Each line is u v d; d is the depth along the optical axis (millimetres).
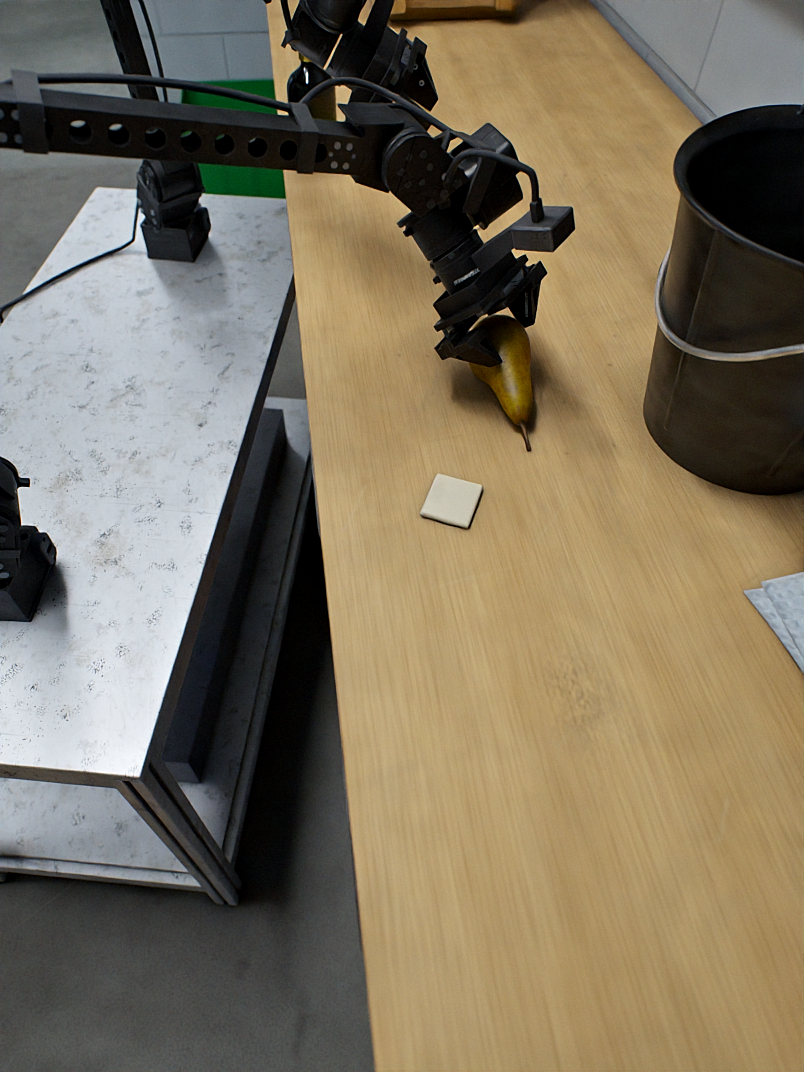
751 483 718
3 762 750
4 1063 1139
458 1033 450
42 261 2531
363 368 844
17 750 758
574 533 697
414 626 630
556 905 495
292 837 1357
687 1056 444
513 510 713
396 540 688
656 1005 460
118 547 923
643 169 1161
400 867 508
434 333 887
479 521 704
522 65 1422
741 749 566
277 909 1281
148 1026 1172
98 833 1213
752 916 493
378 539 688
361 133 619
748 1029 453
